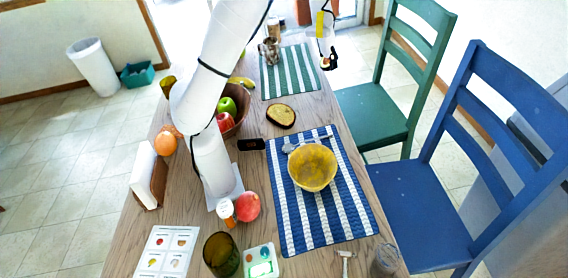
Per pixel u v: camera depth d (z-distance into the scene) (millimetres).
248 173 833
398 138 1279
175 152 945
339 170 789
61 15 2503
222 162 701
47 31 2573
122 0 2496
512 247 1034
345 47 2730
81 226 1693
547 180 594
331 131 900
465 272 907
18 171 2148
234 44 518
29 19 2486
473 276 1197
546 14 1211
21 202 1908
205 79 535
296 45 1343
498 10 1464
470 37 1701
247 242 680
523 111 668
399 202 1010
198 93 543
